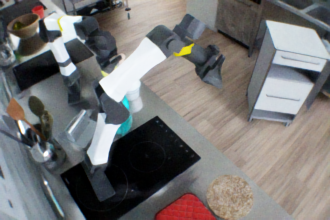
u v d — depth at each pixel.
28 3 2.193
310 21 1.912
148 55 0.594
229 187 0.859
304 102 1.777
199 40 3.073
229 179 0.881
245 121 2.152
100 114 0.697
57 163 0.920
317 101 2.303
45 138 0.921
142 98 1.196
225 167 0.928
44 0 2.209
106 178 0.891
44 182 0.879
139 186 0.879
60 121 1.105
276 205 0.804
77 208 0.820
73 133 1.051
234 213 0.788
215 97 2.366
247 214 0.791
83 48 1.511
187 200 0.830
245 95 2.364
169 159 0.956
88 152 0.791
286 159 1.859
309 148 1.916
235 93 2.399
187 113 2.234
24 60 1.469
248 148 1.955
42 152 0.721
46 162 0.881
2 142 0.683
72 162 0.955
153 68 2.689
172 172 0.917
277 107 1.898
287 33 1.608
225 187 0.860
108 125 0.678
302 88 1.681
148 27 3.328
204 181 0.891
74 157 0.971
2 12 2.116
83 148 1.002
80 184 0.883
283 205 1.591
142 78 2.578
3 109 0.920
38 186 0.775
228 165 0.934
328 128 2.053
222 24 2.963
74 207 0.822
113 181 0.893
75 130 1.063
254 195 0.839
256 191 0.850
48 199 0.761
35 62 1.435
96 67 1.375
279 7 2.114
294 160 1.847
